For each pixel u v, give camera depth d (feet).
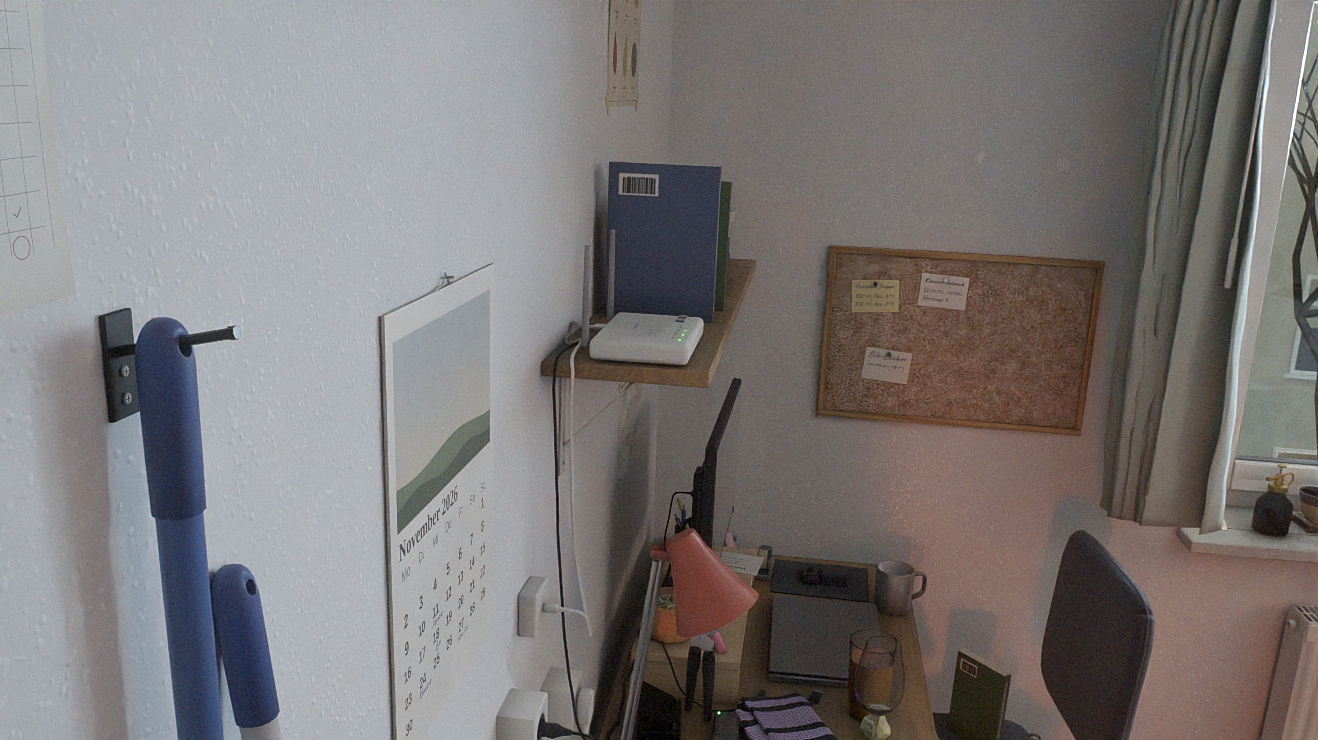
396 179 2.827
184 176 1.867
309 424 2.426
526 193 4.122
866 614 7.397
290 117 2.230
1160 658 8.358
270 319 2.211
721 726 5.992
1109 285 7.730
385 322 2.784
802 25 7.612
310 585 2.490
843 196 7.861
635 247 5.409
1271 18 6.583
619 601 7.226
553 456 4.922
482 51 3.458
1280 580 8.065
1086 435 8.020
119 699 1.786
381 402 2.839
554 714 5.011
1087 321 7.778
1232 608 8.174
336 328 2.530
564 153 4.695
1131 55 7.334
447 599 3.467
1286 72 7.624
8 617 1.511
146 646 1.854
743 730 6.109
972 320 7.901
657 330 4.759
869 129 7.717
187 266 1.897
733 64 7.748
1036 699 8.597
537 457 4.616
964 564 8.410
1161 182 6.904
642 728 5.938
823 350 8.103
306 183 2.324
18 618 1.532
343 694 2.724
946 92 7.576
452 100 3.211
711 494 6.123
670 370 4.468
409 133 2.892
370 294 2.714
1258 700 8.322
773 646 6.912
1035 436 8.080
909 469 8.289
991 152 7.630
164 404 1.677
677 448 8.531
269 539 2.276
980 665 7.306
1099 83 7.409
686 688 6.237
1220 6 6.556
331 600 2.612
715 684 6.379
